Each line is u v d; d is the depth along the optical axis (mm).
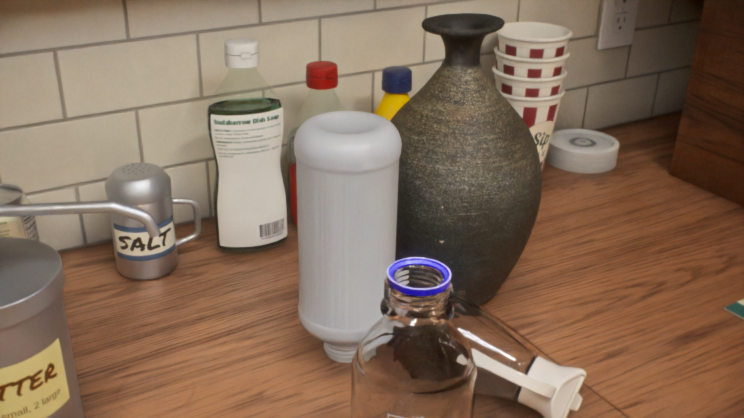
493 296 841
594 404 688
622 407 685
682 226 984
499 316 808
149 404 687
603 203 1041
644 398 695
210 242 945
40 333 572
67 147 876
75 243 925
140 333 780
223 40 914
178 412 678
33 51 820
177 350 755
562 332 783
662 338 775
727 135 1031
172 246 872
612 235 963
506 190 726
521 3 1101
